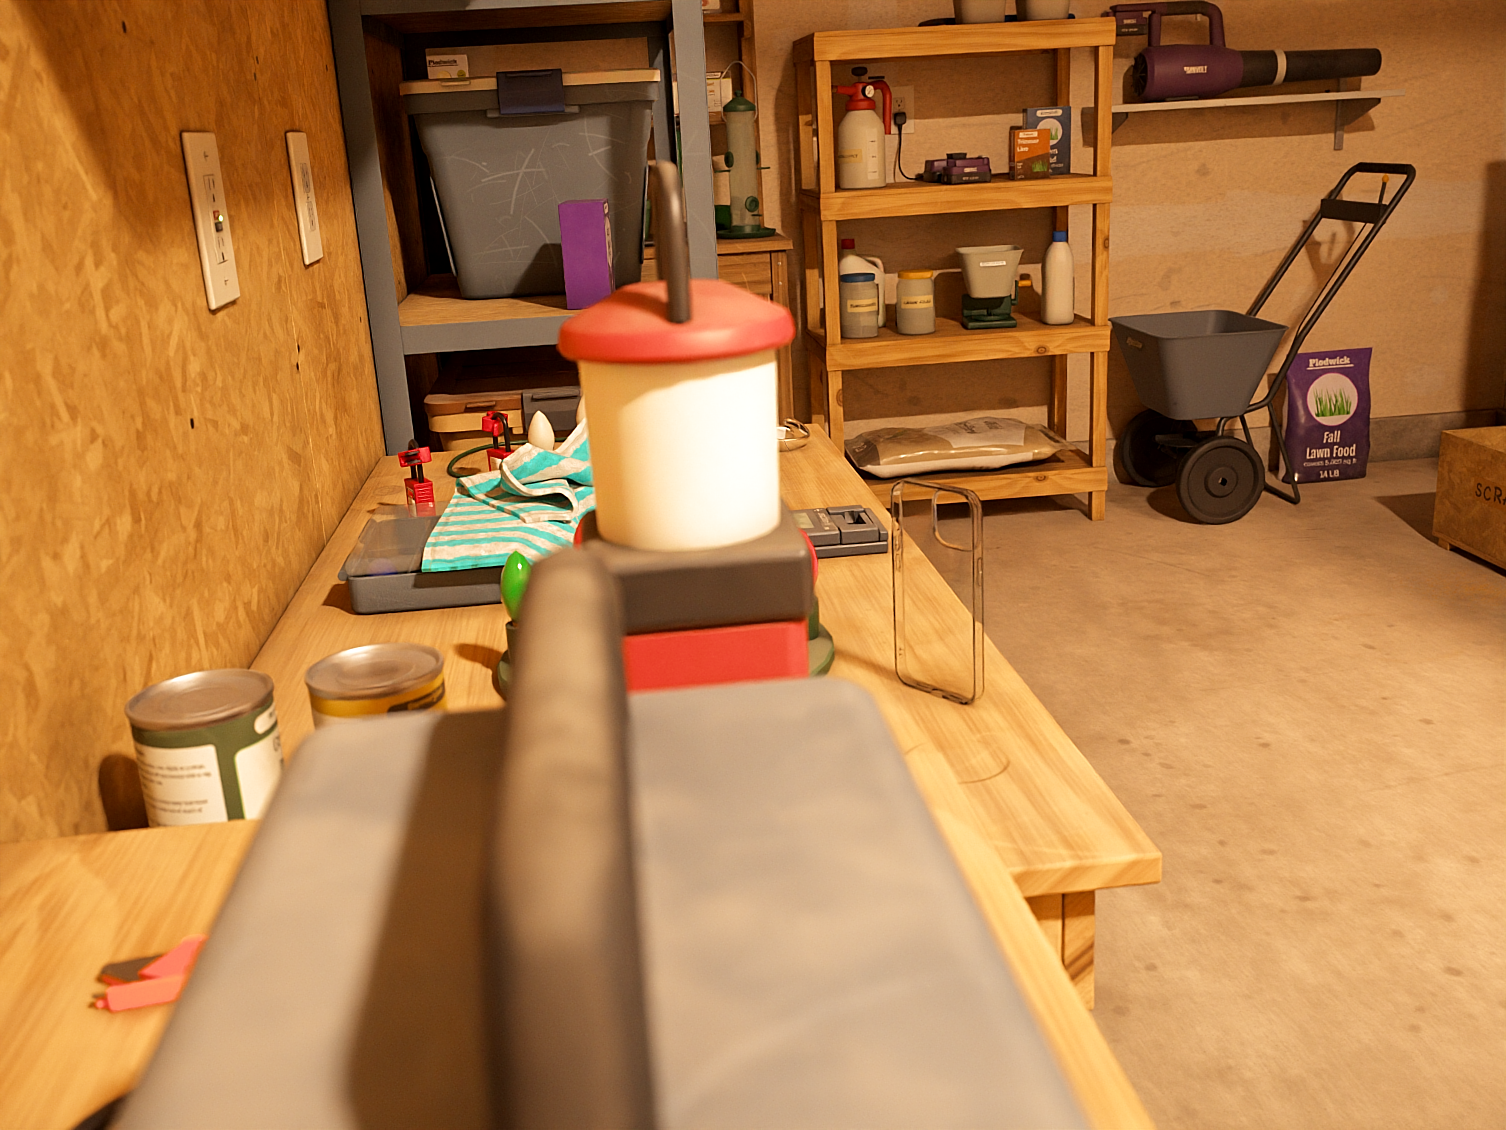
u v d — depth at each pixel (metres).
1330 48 4.278
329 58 1.767
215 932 0.267
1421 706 2.803
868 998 0.232
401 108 2.427
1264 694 2.901
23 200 0.776
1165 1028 1.877
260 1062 0.225
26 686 0.727
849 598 1.228
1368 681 2.935
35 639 0.743
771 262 3.711
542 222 2.111
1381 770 2.550
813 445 1.811
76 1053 0.510
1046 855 0.789
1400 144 4.385
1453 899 2.135
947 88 4.191
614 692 0.242
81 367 0.841
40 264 0.792
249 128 1.314
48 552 0.769
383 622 1.235
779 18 4.085
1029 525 4.164
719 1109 0.208
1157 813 2.442
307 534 1.412
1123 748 2.695
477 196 2.086
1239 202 4.381
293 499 1.364
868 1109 0.206
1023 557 3.871
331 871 0.282
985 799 0.857
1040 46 3.764
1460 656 3.036
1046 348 3.998
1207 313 4.356
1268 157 4.352
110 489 0.872
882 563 1.319
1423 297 4.533
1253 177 4.364
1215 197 4.369
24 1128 0.472
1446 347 4.589
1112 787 2.544
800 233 4.264
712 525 0.541
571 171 2.087
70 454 0.812
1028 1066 0.215
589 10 2.232
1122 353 4.298
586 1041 0.172
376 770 0.327
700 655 0.550
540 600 0.279
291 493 1.358
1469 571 3.559
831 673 1.065
